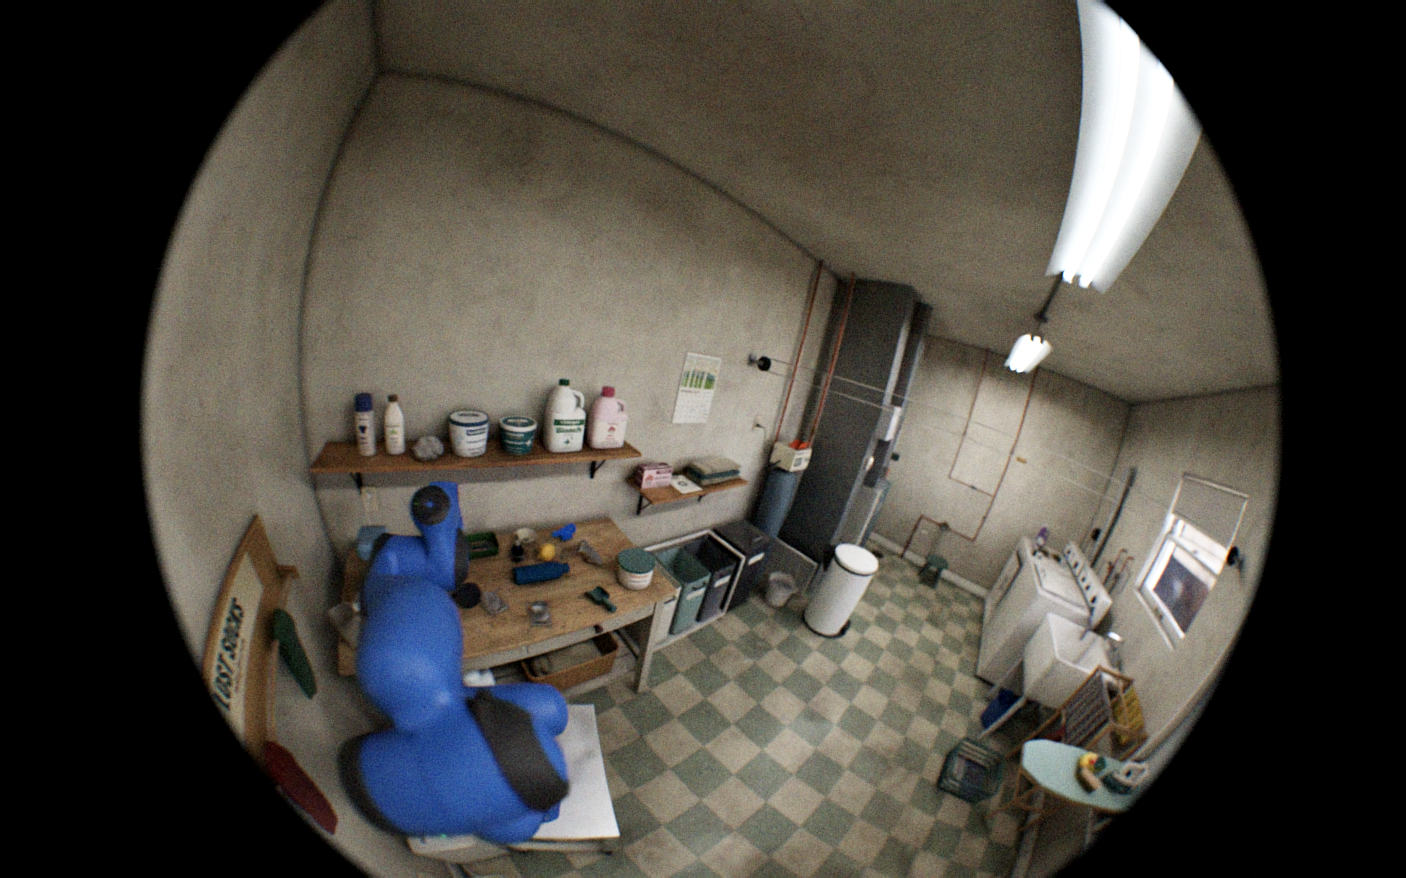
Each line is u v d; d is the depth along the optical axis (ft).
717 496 7.480
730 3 1.096
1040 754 1.162
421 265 2.457
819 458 8.540
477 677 2.876
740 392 6.824
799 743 4.012
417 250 2.359
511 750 0.425
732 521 8.315
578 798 1.204
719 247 5.198
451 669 0.564
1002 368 8.878
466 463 2.952
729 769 3.424
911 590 9.252
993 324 6.502
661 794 2.801
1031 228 2.394
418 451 2.625
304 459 1.806
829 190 3.832
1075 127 0.759
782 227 5.772
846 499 7.948
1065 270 1.999
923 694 4.997
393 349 2.522
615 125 3.077
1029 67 0.599
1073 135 0.844
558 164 3.035
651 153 3.748
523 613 2.941
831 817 2.434
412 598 0.659
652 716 4.253
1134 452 4.420
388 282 2.245
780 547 8.977
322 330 1.801
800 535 8.889
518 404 3.843
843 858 1.596
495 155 2.487
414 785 0.208
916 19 0.772
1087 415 6.467
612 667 4.504
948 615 7.920
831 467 8.283
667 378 5.417
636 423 5.280
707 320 5.583
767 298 6.451
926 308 7.434
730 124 2.837
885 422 7.289
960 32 0.690
